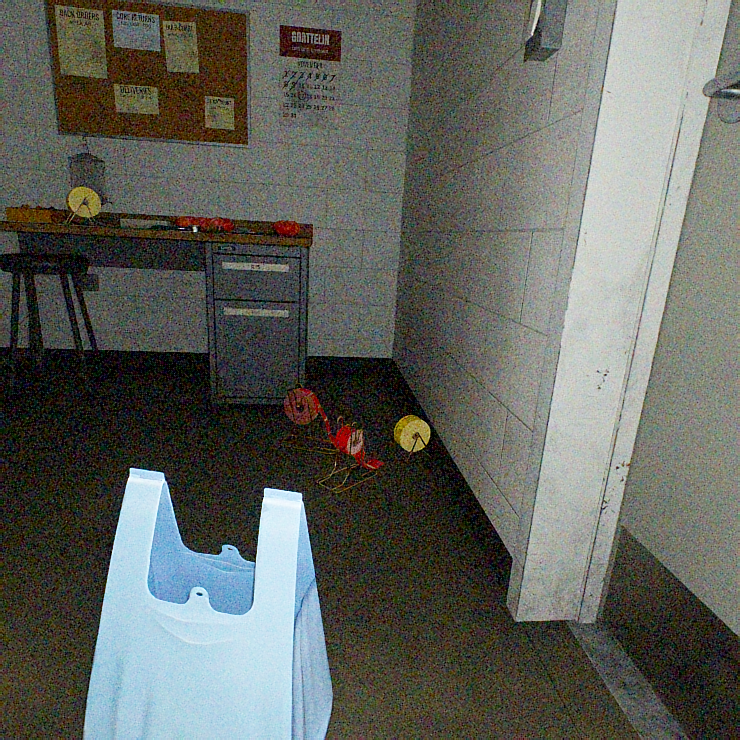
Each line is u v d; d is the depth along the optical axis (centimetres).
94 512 136.0
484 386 130.8
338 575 116.2
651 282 85.1
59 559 116.4
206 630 63.7
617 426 92.6
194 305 267.5
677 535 82.8
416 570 119.5
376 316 279.4
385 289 275.6
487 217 131.5
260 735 64.0
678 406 83.3
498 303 122.1
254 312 206.7
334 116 248.3
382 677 89.9
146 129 240.0
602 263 84.7
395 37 241.6
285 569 62.6
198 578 78.1
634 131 79.1
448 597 111.0
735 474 71.8
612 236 83.6
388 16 238.8
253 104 243.4
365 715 82.6
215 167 249.6
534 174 103.5
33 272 200.2
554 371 90.0
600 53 77.6
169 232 195.4
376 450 185.5
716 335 75.8
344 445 155.1
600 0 77.9
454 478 154.9
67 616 99.8
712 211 77.1
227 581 77.2
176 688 65.0
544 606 104.3
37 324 254.2
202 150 246.8
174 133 241.7
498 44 126.3
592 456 95.2
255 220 258.5
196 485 153.2
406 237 250.2
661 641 85.8
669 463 85.1
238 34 232.9
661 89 77.8
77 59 229.1
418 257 219.5
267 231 257.8
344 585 113.0
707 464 76.9
